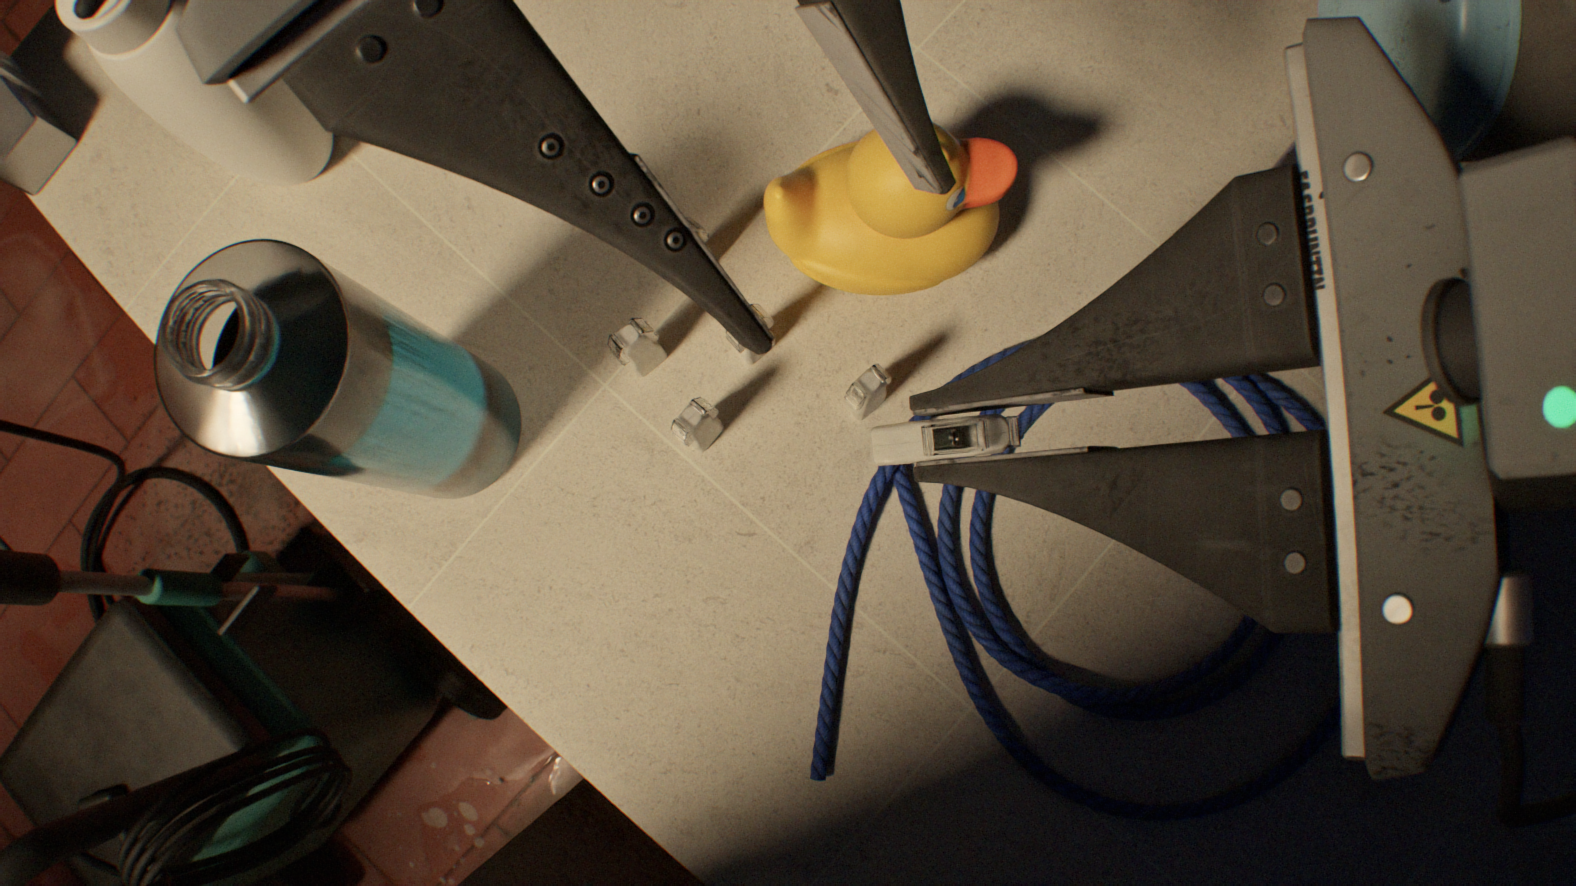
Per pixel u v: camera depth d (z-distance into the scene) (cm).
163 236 46.5
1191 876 42.5
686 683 43.8
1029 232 45.7
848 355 45.2
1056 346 23.9
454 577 44.5
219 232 46.5
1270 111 46.2
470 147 18.4
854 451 44.8
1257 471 20.7
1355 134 19.2
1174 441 44.6
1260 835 42.6
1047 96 46.4
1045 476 24.1
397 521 44.8
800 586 44.2
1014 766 43.2
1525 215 10.7
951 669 43.7
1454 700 18.1
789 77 46.7
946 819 43.0
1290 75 20.7
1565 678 43.0
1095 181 45.9
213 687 87.4
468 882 67.1
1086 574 44.0
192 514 137.7
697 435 41.3
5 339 141.3
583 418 45.1
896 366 45.1
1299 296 20.2
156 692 85.5
